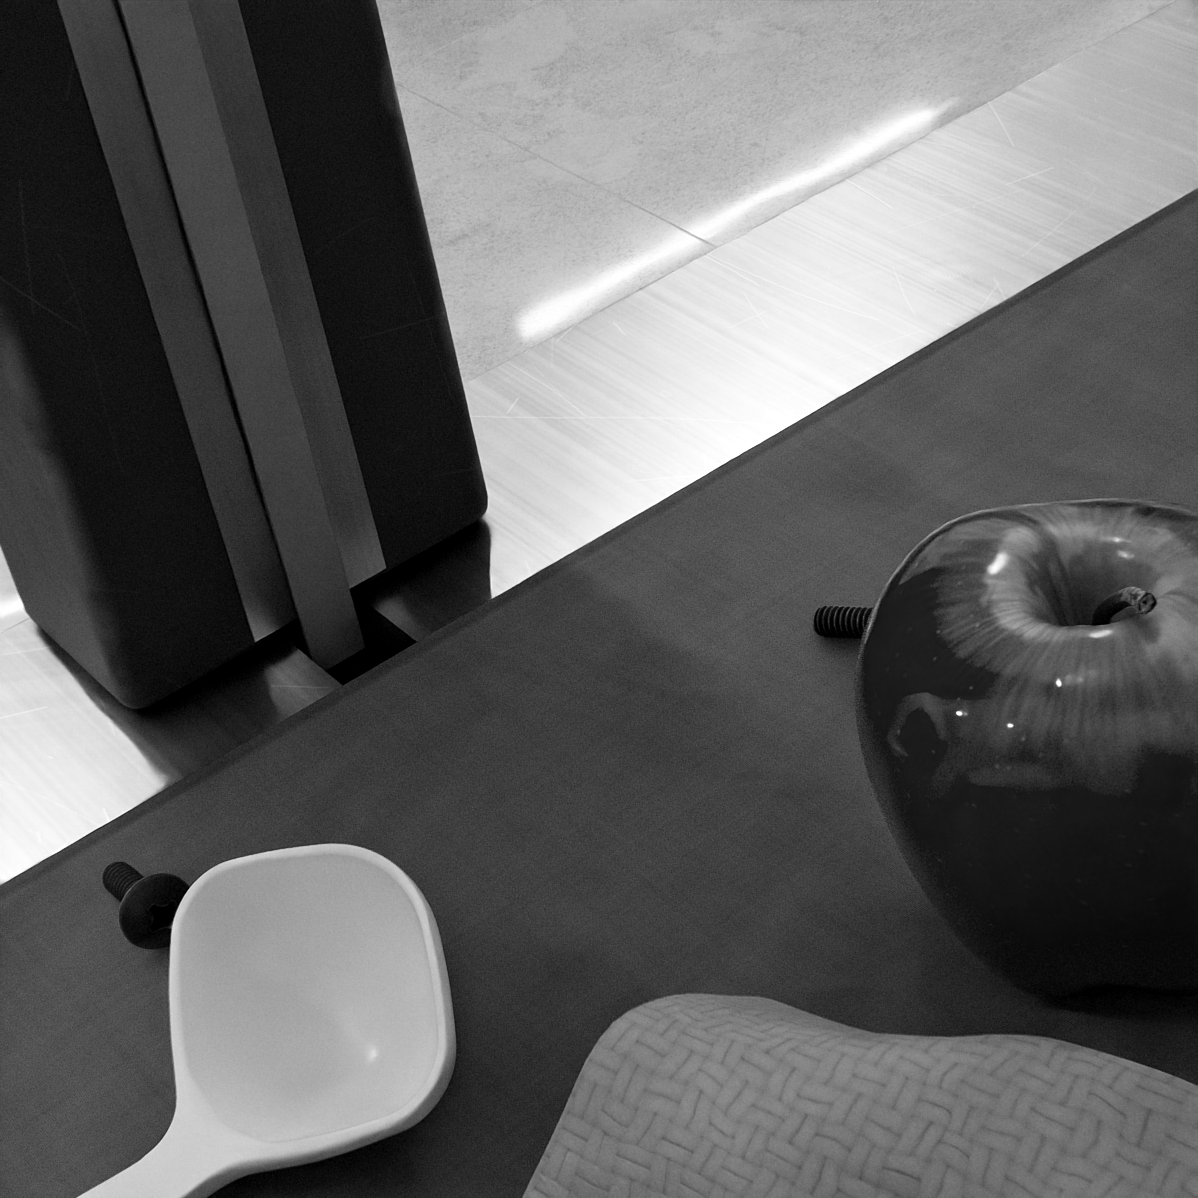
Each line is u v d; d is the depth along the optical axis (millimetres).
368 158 482
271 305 479
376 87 476
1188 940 380
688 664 492
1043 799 366
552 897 448
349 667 529
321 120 472
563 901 447
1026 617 381
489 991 433
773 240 613
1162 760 361
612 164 2285
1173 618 368
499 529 538
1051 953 386
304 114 469
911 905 433
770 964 427
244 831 475
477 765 479
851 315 582
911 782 380
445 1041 386
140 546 488
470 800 471
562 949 438
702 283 603
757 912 437
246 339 479
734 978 426
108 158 448
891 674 388
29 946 459
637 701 486
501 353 2066
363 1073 419
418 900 401
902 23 2411
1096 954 385
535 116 2381
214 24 449
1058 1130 337
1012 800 368
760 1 2496
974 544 394
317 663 524
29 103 435
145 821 481
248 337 479
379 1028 422
